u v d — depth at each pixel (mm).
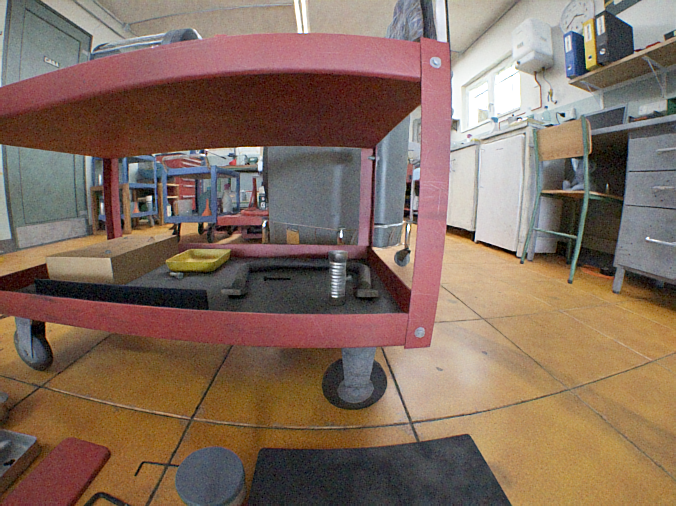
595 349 484
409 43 223
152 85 217
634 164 724
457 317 717
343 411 377
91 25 1590
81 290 331
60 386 318
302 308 376
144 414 315
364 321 283
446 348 558
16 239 1282
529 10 1605
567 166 1574
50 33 1242
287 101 311
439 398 400
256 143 577
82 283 328
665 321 565
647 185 679
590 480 203
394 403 394
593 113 1141
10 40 968
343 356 344
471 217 2119
